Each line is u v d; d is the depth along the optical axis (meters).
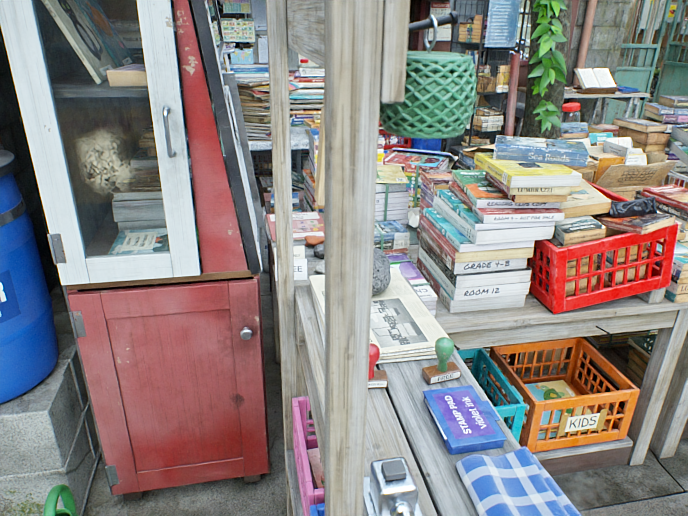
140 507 1.533
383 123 0.431
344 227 0.369
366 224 0.372
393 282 1.063
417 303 0.987
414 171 2.220
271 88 0.896
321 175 0.697
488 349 1.937
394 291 1.028
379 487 0.570
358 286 0.391
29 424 1.321
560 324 1.404
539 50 3.701
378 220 1.808
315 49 0.589
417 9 4.750
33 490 1.406
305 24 0.654
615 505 1.570
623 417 1.628
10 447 1.337
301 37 0.699
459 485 0.634
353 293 0.393
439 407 0.735
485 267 1.332
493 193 1.342
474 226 1.266
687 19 6.018
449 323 1.310
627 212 1.346
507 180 1.243
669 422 1.686
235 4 4.129
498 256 1.315
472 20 3.903
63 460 1.399
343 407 0.436
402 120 0.414
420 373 0.832
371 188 0.361
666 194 1.618
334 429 0.444
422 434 0.710
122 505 1.538
